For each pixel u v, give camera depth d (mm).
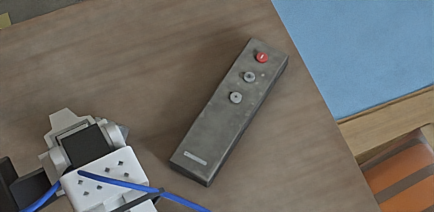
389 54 1772
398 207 990
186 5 915
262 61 852
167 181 815
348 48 1779
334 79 1741
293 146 834
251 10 912
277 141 836
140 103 856
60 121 679
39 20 905
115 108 853
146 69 876
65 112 695
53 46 889
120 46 889
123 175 540
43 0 1838
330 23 1809
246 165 824
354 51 1775
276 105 856
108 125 561
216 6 915
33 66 877
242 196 808
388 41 1788
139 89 864
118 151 546
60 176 552
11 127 842
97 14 909
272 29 900
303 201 806
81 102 856
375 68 1755
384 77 1745
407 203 993
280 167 823
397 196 999
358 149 1656
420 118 1691
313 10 1825
